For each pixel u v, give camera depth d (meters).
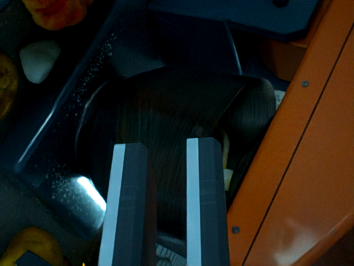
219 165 0.163
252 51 0.843
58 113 0.688
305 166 0.617
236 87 0.659
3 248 0.753
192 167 0.162
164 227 0.658
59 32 0.723
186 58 0.850
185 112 0.645
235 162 0.825
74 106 0.711
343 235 0.585
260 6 0.736
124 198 0.156
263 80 0.712
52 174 0.713
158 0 0.778
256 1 0.741
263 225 0.599
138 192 0.157
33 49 0.660
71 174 0.747
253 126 0.803
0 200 0.721
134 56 0.791
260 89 0.748
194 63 0.854
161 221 0.655
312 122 0.637
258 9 0.734
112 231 0.147
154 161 0.642
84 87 0.716
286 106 0.653
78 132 0.728
